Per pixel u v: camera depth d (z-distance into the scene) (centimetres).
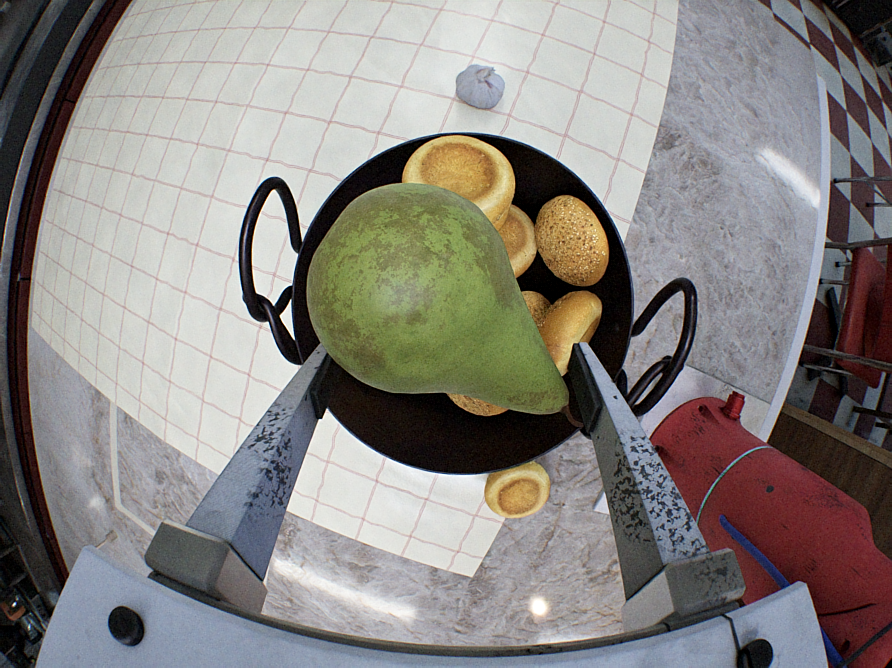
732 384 38.7
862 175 97.7
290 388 10.2
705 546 5.6
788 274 36.3
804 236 35.4
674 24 33.4
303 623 47.7
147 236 41.8
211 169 40.0
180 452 45.2
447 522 43.0
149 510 47.7
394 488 42.9
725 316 37.9
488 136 25.3
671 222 37.3
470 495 42.3
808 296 36.5
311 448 43.1
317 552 45.2
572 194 27.7
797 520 16.2
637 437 8.7
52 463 50.5
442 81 37.2
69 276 44.0
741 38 32.3
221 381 43.1
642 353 39.2
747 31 31.8
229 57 38.2
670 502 6.8
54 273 44.4
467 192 23.6
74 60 38.9
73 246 43.3
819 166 33.5
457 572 43.9
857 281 63.6
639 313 38.7
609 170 37.1
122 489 47.9
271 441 8.4
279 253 40.7
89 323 44.4
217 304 42.0
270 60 37.8
